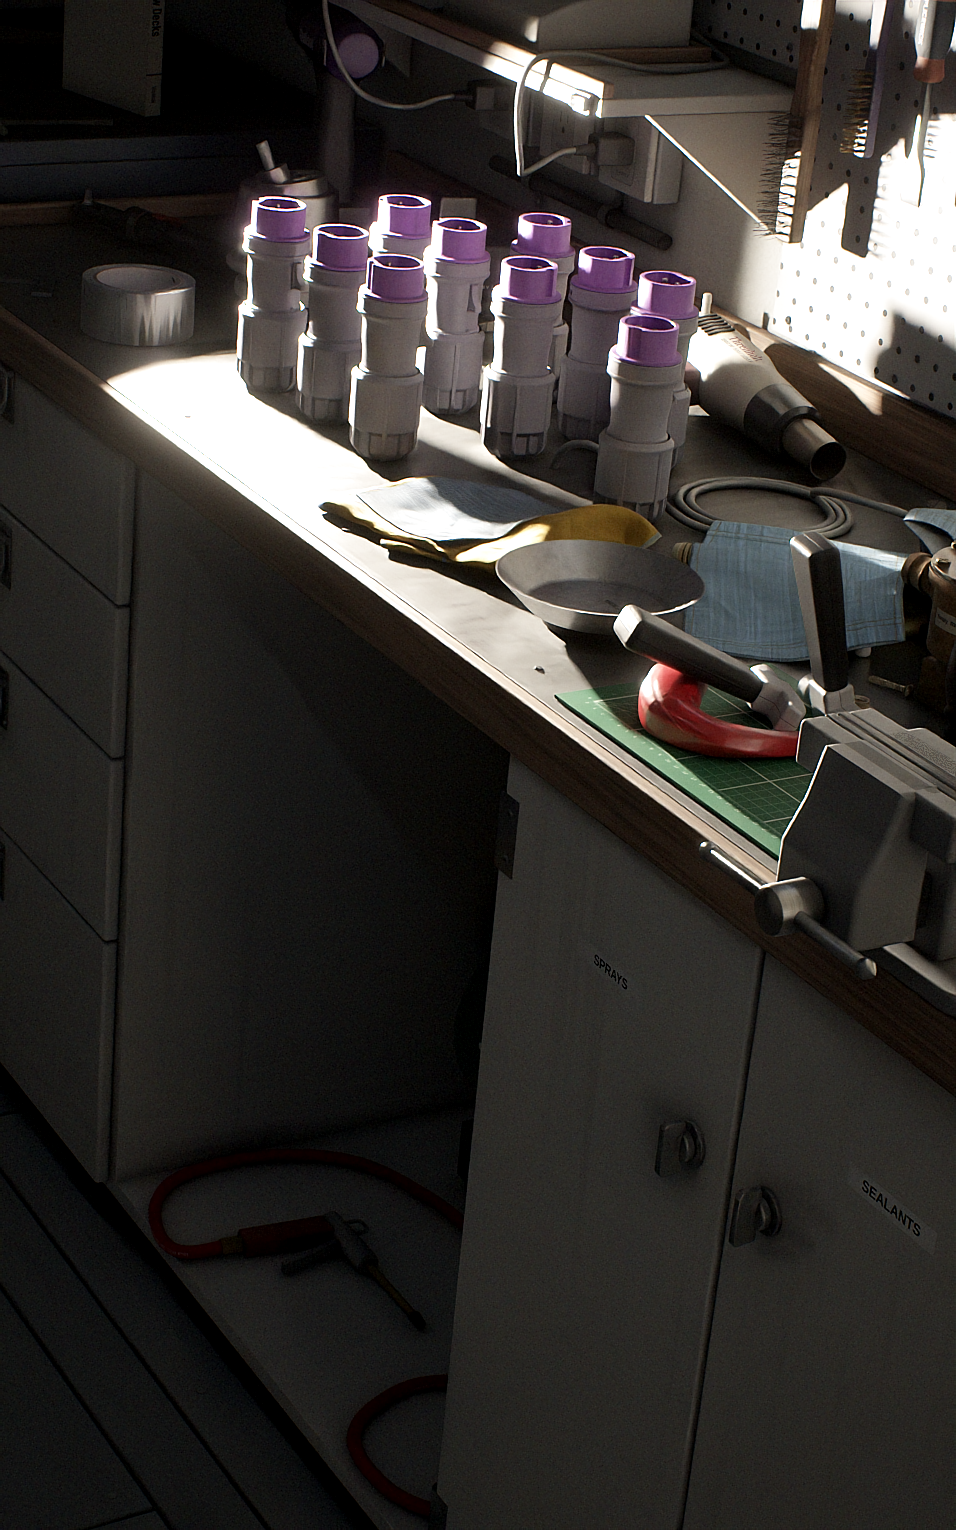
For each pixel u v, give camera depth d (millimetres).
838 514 2383
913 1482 1751
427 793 2867
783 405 2492
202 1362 2781
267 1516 2585
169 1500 2593
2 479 2816
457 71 3082
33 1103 2996
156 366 2613
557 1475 2137
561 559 2172
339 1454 2515
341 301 2447
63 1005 2879
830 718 1684
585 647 2089
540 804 2018
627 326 2255
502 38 2594
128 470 2566
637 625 1922
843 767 1634
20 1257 2912
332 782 2803
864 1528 1803
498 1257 2167
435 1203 2868
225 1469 2642
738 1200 1826
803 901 1623
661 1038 1925
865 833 1613
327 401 2479
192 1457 2650
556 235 2530
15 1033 3011
